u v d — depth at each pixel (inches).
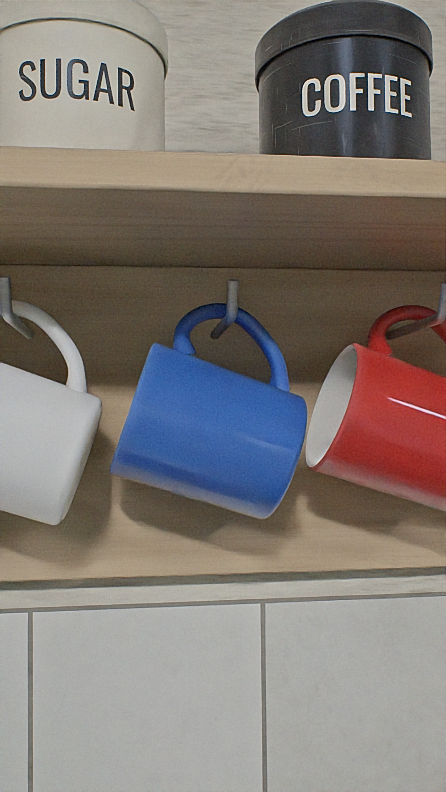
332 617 19.56
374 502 19.15
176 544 18.51
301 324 19.09
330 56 14.79
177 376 15.54
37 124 14.00
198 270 18.82
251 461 15.44
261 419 15.59
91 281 18.49
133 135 14.54
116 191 12.72
